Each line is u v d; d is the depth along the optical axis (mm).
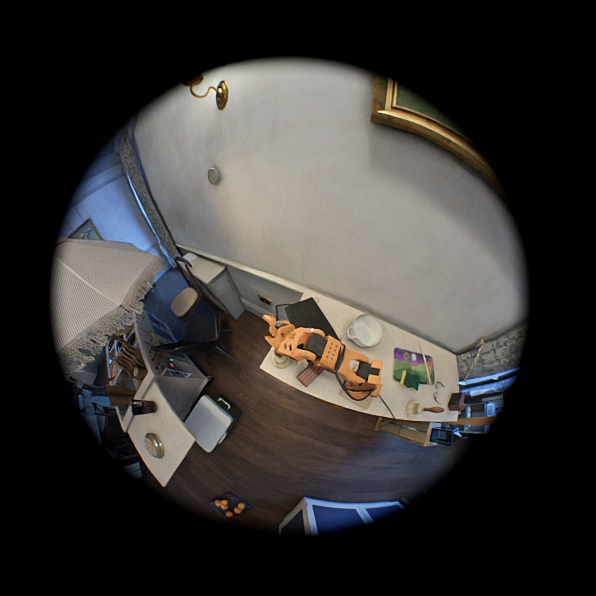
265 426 720
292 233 456
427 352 351
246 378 1020
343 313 526
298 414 808
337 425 705
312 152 191
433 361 311
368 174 179
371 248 339
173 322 1351
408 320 435
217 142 196
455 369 229
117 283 190
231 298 1211
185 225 790
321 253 464
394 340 423
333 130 117
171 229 1031
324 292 627
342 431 655
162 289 1798
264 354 1194
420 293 318
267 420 762
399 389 284
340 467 377
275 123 131
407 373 297
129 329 451
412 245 243
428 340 414
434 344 394
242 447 543
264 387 975
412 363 337
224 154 245
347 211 294
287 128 141
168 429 184
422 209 156
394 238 268
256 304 1268
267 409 835
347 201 270
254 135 173
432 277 250
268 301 1034
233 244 689
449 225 121
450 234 132
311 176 254
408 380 279
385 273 369
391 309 460
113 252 204
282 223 439
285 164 246
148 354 414
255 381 1008
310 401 889
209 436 430
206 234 744
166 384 429
